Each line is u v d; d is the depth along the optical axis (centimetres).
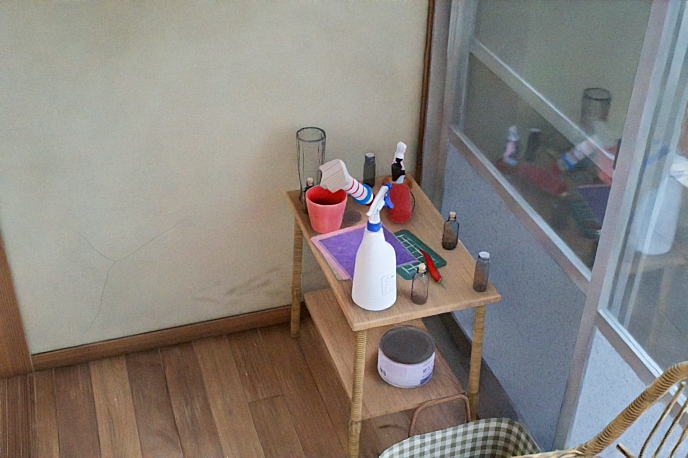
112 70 218.5
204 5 216.9
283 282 272.1
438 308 205.5
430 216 237.2
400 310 204.2
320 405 250.1
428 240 227.8
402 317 203.2
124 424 243.0
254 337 273.6
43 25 207.3
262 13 222.7
